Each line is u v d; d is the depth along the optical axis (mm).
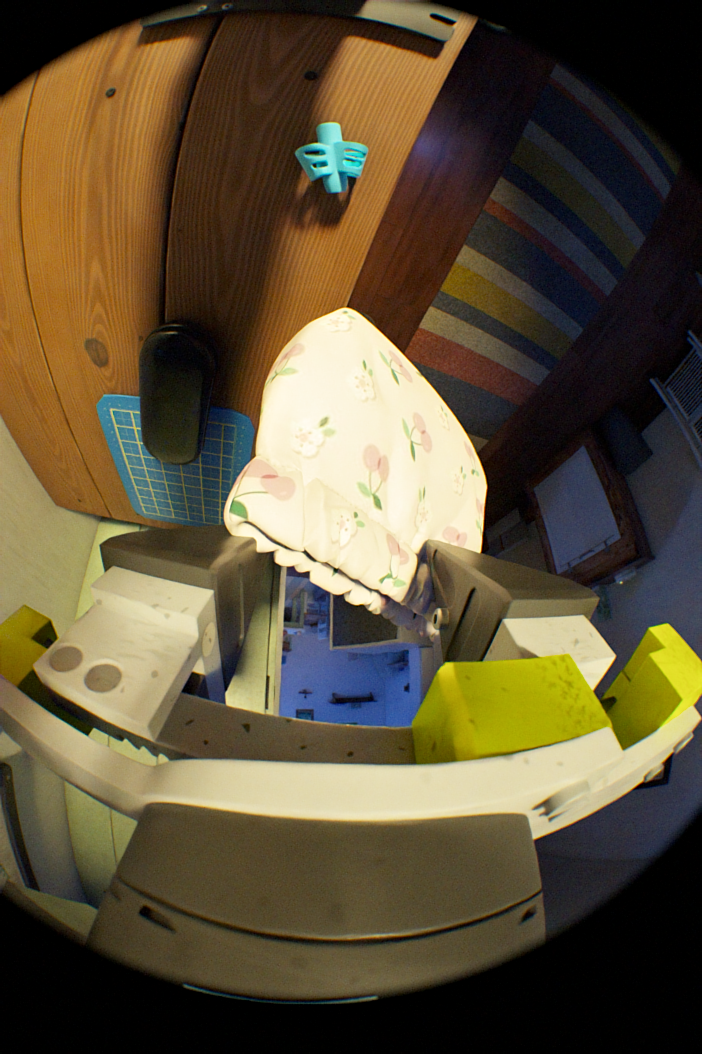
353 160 106
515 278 774
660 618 802
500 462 1629
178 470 385
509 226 620
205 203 140
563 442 1433
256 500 75
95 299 189
